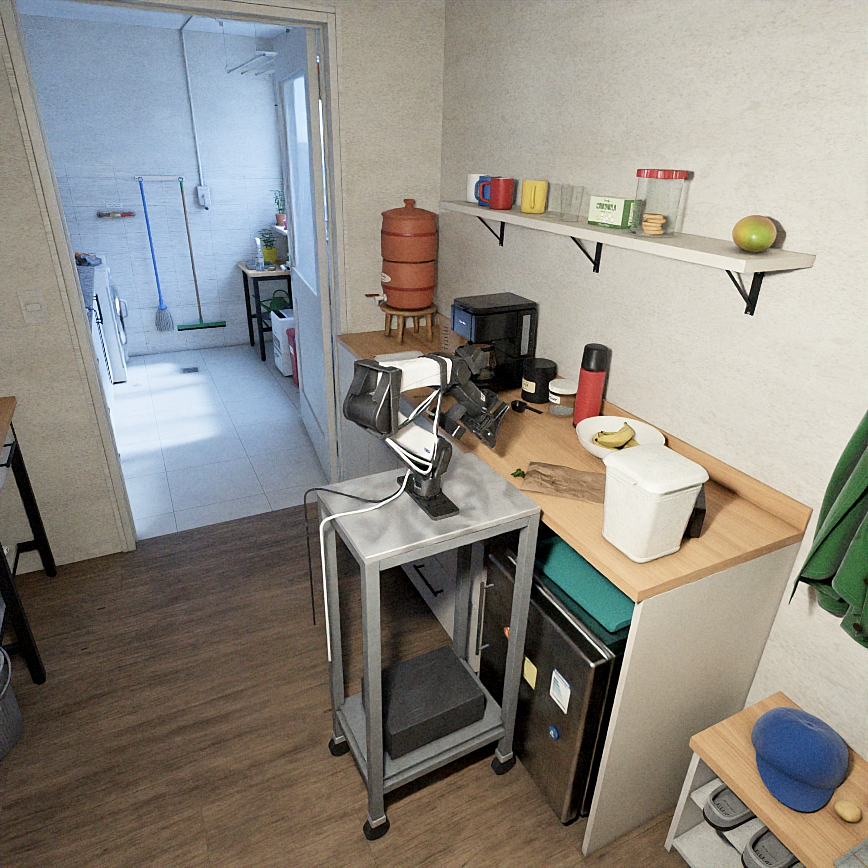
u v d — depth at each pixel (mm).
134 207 4734
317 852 1597
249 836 1629
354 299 2743
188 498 3148
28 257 2142
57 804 1693
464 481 1501
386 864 1575
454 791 1758
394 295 2554
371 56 2372
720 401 1570
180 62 4495
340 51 2305
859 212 1200
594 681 1411
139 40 4338
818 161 1253
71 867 1549
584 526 1407
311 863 1573
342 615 2400
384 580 2599
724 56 1397
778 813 1265
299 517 3016
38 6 3763
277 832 1641
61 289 2213
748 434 1513
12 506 2450
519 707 1744
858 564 1146
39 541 2475
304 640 2274
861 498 1137
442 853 1603
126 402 4260
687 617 1333
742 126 1387
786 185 1320
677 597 1280
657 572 1261
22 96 1953
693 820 1605
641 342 1782
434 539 1284
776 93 1306
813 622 1442
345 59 2336
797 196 1303
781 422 1427
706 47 1434
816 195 1268
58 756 1824
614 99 1715
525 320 2078
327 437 3148
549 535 1840
